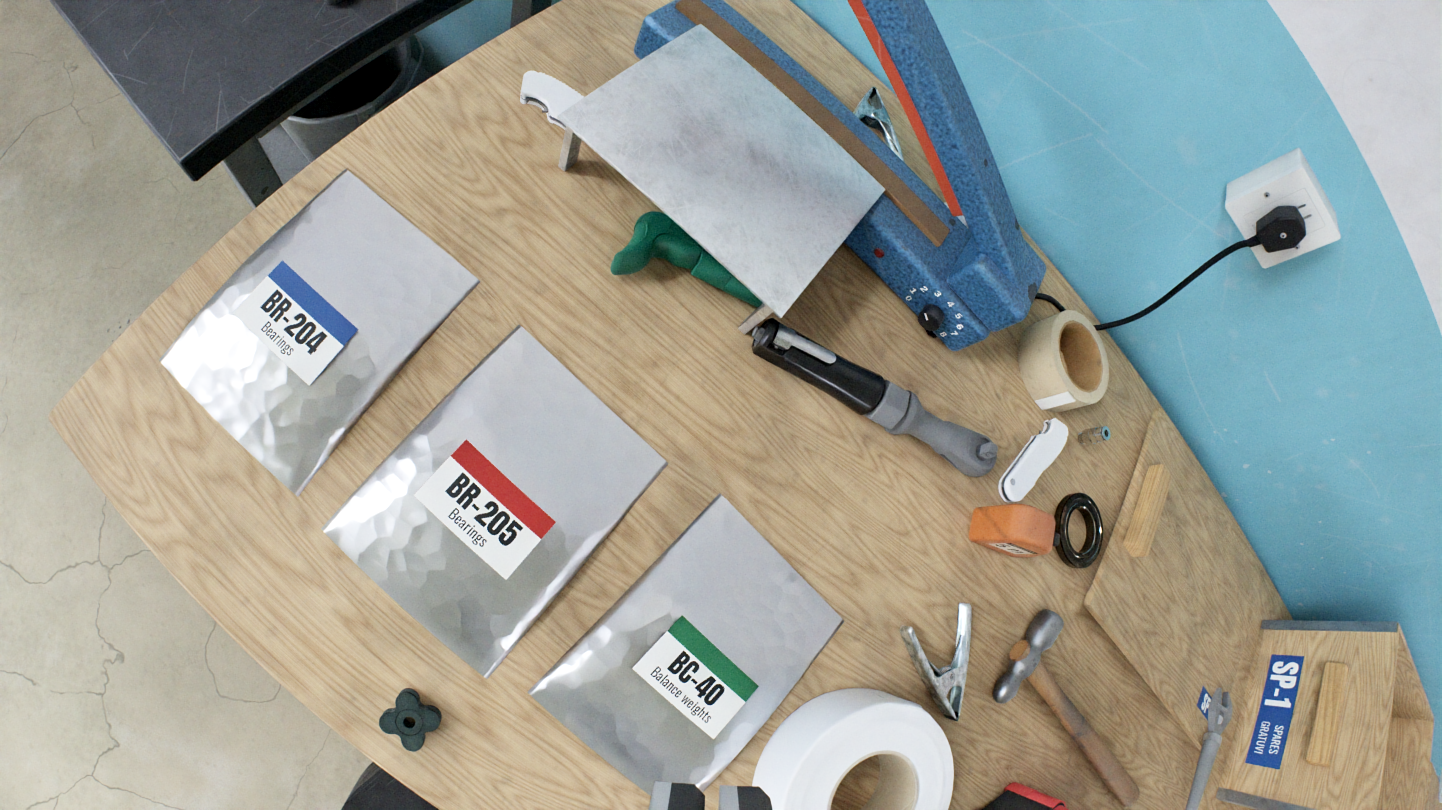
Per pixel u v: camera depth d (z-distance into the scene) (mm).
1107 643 556
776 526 447
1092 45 460
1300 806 480
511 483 363
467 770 325
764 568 432
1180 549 612
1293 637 643
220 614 289
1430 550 511
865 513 478
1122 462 627
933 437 486
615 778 358
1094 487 596
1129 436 643
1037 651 484
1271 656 656
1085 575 562
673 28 453
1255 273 500
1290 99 366
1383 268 389
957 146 399
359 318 353
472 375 387
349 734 303
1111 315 675
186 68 403
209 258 332
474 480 355
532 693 354
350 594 327
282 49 445
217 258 335
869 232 492
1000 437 555
